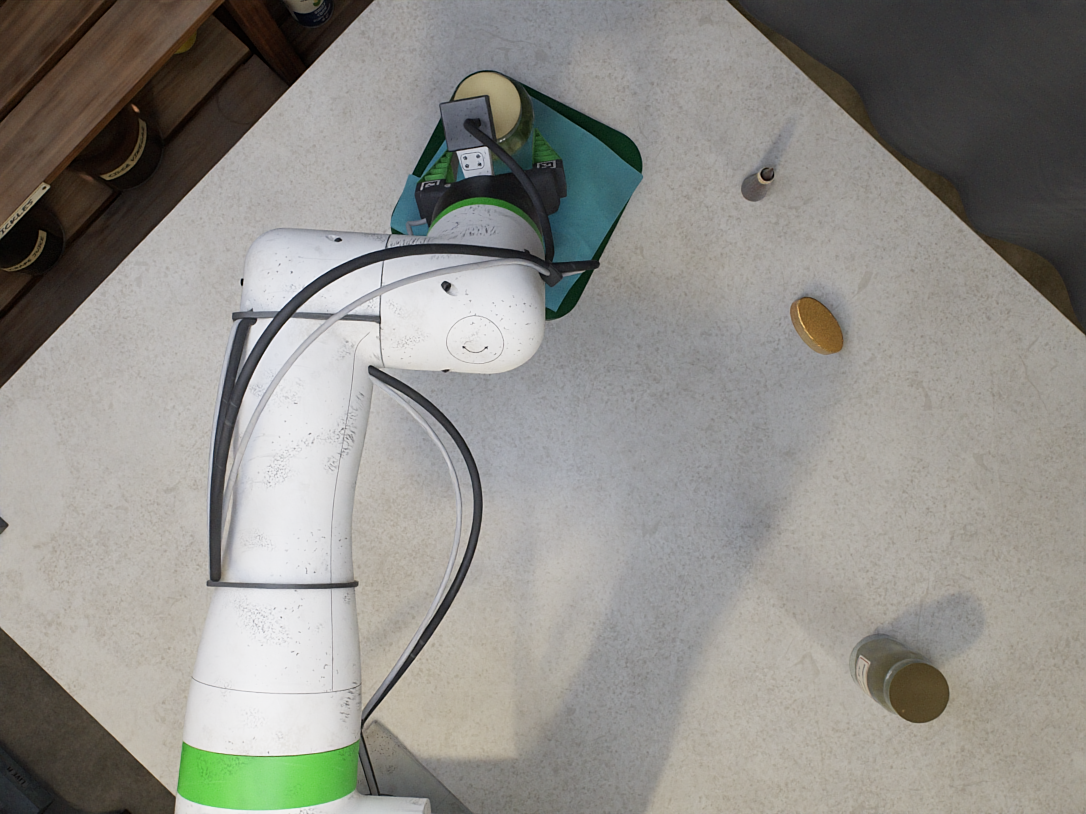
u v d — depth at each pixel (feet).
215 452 2.115
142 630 3.923
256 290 2.214
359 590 3.927
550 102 3.962
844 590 3.925
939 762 3.907
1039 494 3.934
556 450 3.941
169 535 3.933
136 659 3.921
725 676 3.917
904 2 3.280
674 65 3.981
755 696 3.914
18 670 6.396
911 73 3.506
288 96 3.979
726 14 3.986
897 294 3.956
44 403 3.948
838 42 3.760
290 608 2.083
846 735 3.910
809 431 3.942
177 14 3.988
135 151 4.834
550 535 3.932
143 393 3.948
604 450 3.941
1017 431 3.941
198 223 3.966
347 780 2.127
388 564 3.929
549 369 3.949
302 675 2.056
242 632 2.062
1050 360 3.948
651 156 3.971
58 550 3.932
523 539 3.932
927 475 3.937
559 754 3.909
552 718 3.913
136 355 3.952
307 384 2.159
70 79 3.981
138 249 3.964
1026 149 3.383
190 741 2.059
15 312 5.141
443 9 3.988
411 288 2.198
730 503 3.935
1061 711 3.912
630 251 3.961
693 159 3.971
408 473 3.939
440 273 2.118
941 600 3.924
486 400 3.946
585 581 3.927
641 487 3.937
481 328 2.218
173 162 5.161
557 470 3.939
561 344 3.952
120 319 3.956
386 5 3.989
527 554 3.930
